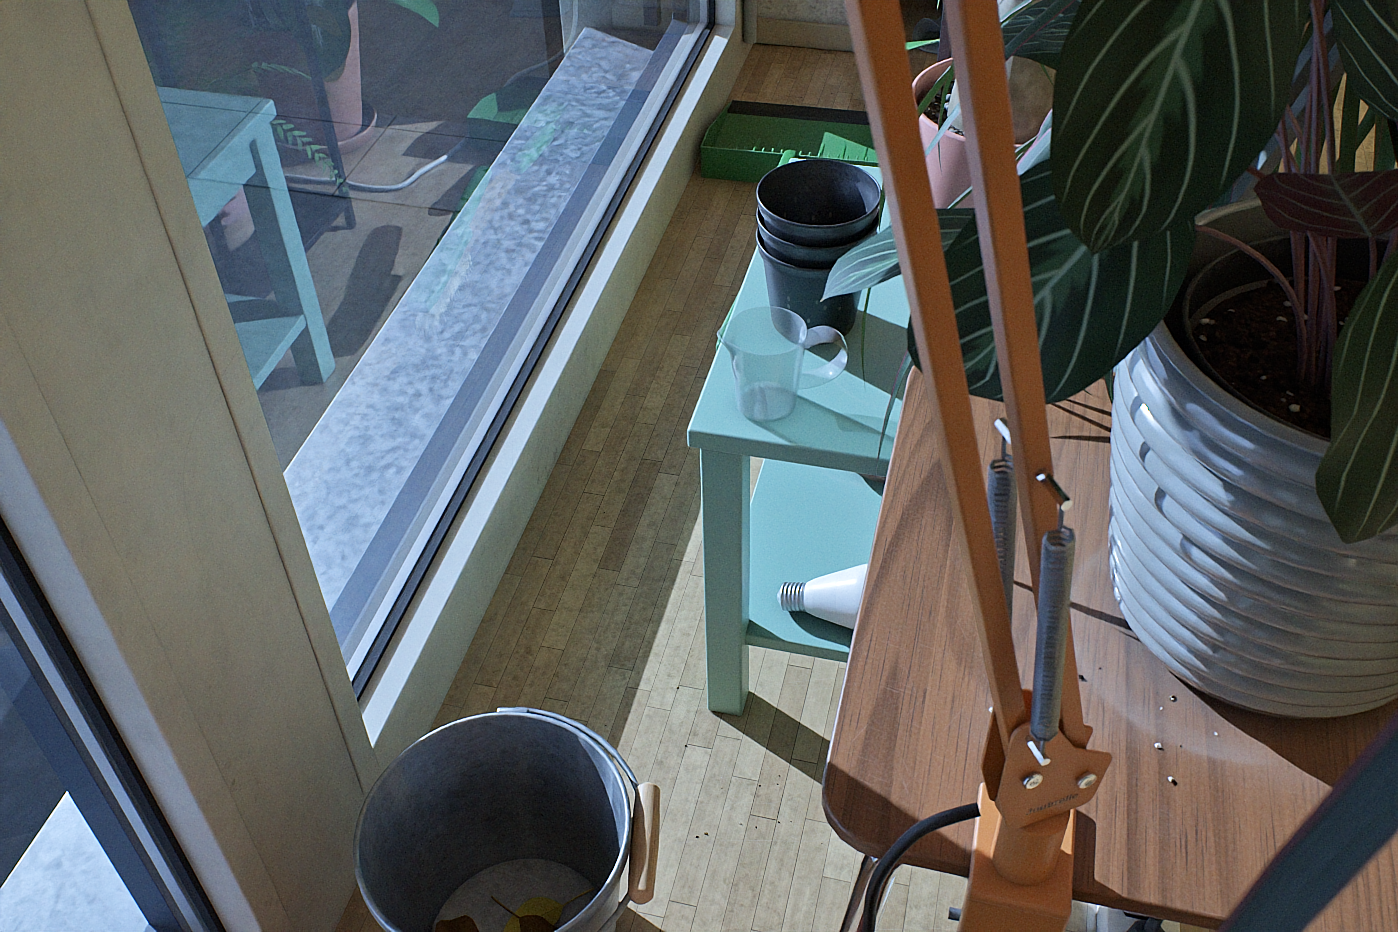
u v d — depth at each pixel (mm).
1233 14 367
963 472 380
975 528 399
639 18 2171
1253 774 605
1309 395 559
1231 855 576
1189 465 539
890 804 598
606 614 1278
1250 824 587
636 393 1511
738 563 1050
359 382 1538
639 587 1302
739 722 1185
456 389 1526
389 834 972
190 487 759
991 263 334
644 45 2126
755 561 1189
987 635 440
